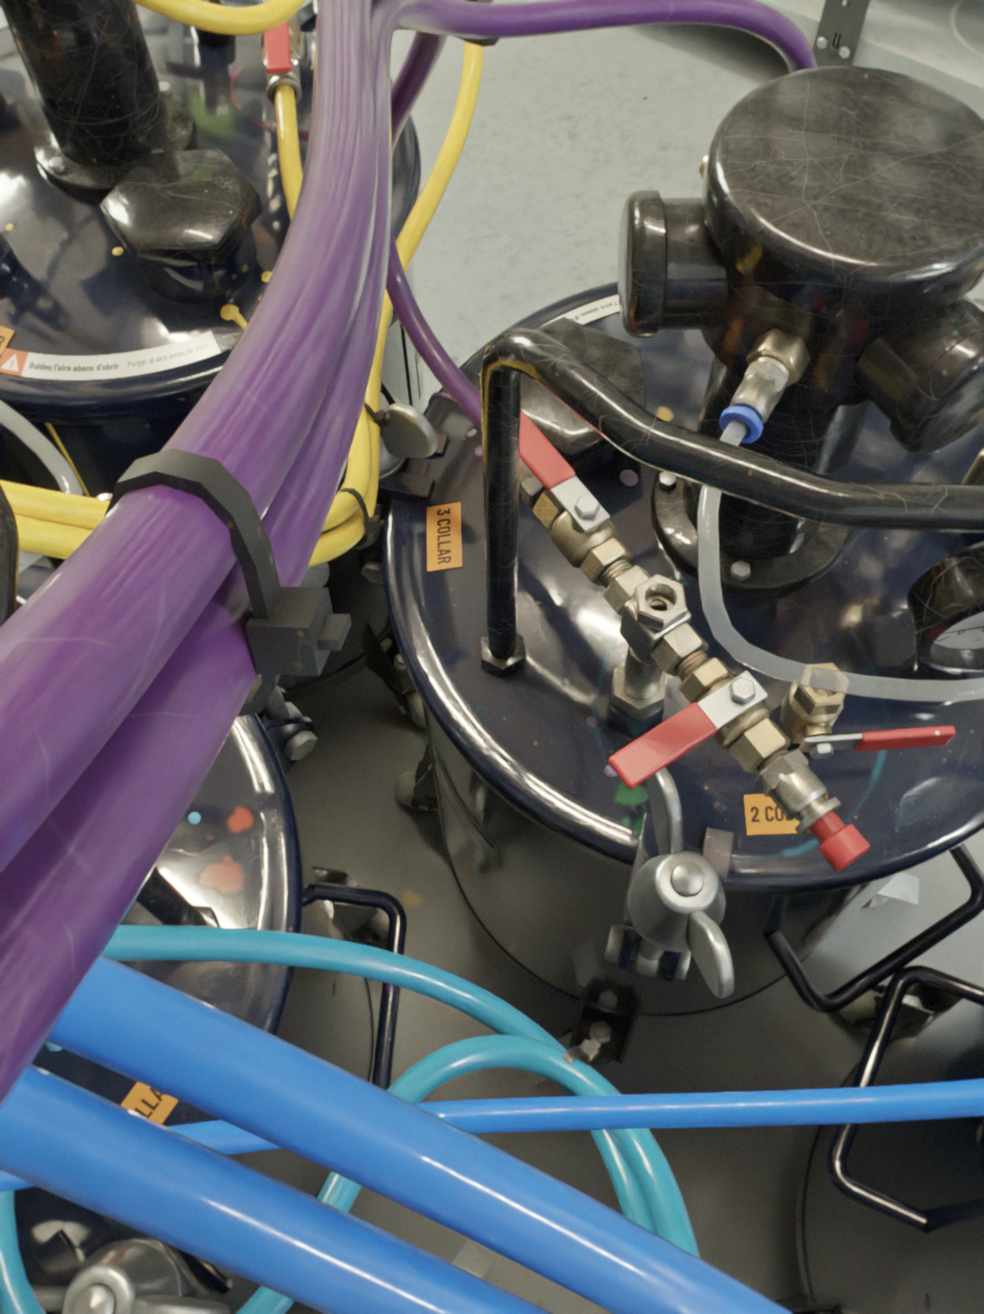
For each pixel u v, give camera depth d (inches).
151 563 3.09
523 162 52.46
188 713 3.33
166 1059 4.61
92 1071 16.46
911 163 13.40
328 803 38.91
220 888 17.82
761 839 18.19
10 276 23.12
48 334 22.75
